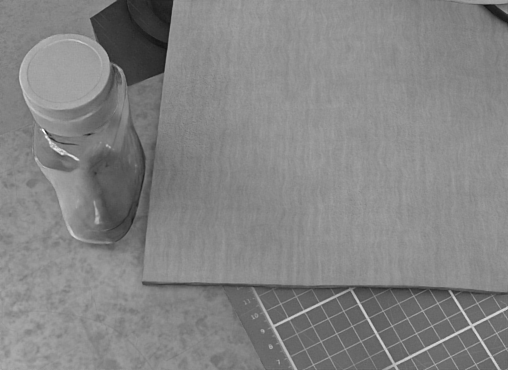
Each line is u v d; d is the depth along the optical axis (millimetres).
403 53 617
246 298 553
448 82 607
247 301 552
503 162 584
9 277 566
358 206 568
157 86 625
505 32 627
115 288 562
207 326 550
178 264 560
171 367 540
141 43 1470
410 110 596
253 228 567
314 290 554
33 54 474
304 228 567
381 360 535
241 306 551
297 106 606
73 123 470
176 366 540
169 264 560
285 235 565
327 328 544
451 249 555
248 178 583
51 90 465
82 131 479
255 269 556
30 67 471
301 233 566
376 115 595
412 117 594
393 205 567
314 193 577
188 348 544
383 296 552
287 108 606
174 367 539
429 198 569
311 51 628
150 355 543
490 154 587
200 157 591
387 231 560
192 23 646
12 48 1677
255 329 545
